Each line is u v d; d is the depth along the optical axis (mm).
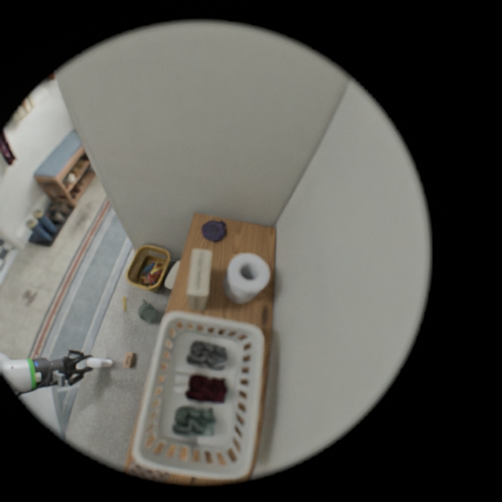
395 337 151
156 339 860
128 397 748
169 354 426
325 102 324
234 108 377
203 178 551
